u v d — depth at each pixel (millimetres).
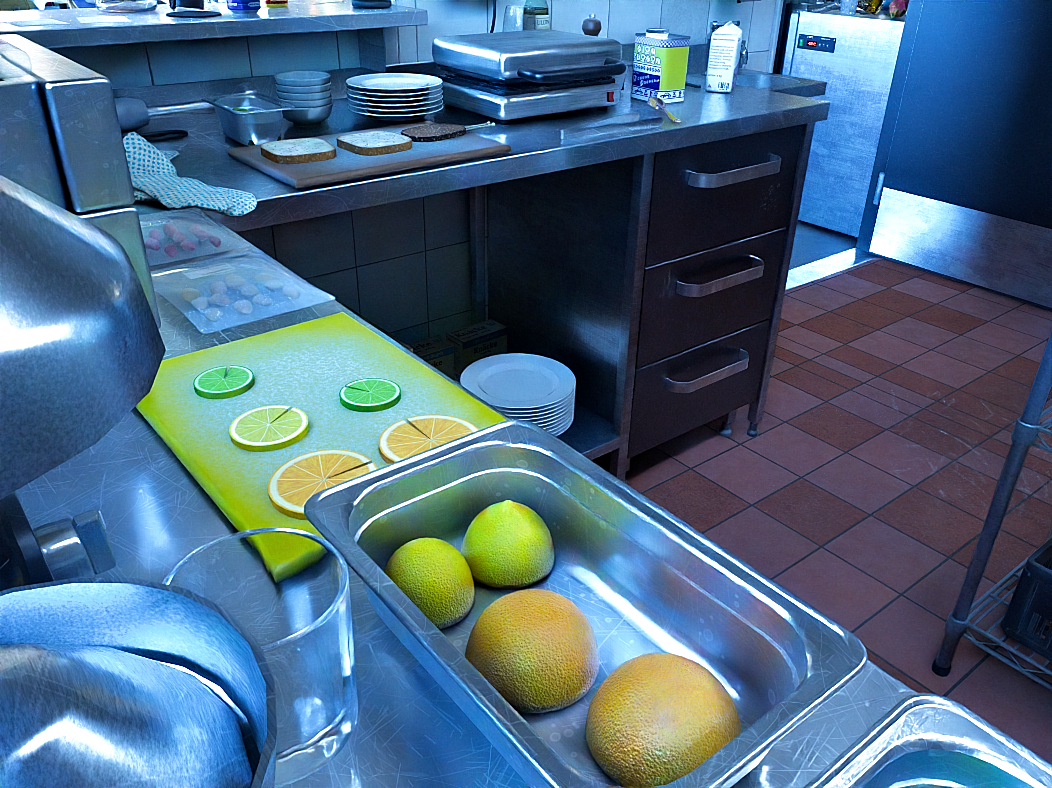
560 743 413
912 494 2153
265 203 1210
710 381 2053
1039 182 3094
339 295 2093
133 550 536
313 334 789
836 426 2439
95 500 580
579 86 1733
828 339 2952
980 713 1555
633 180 1716
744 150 1864
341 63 1865
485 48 1621
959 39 3170
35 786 155
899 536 2003
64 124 675
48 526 395
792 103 1920
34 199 133
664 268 1854
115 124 698
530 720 424
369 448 621
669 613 470
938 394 2617
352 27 1711
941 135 3323
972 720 353
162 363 733
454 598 473
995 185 3217
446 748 412
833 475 2221
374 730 420
